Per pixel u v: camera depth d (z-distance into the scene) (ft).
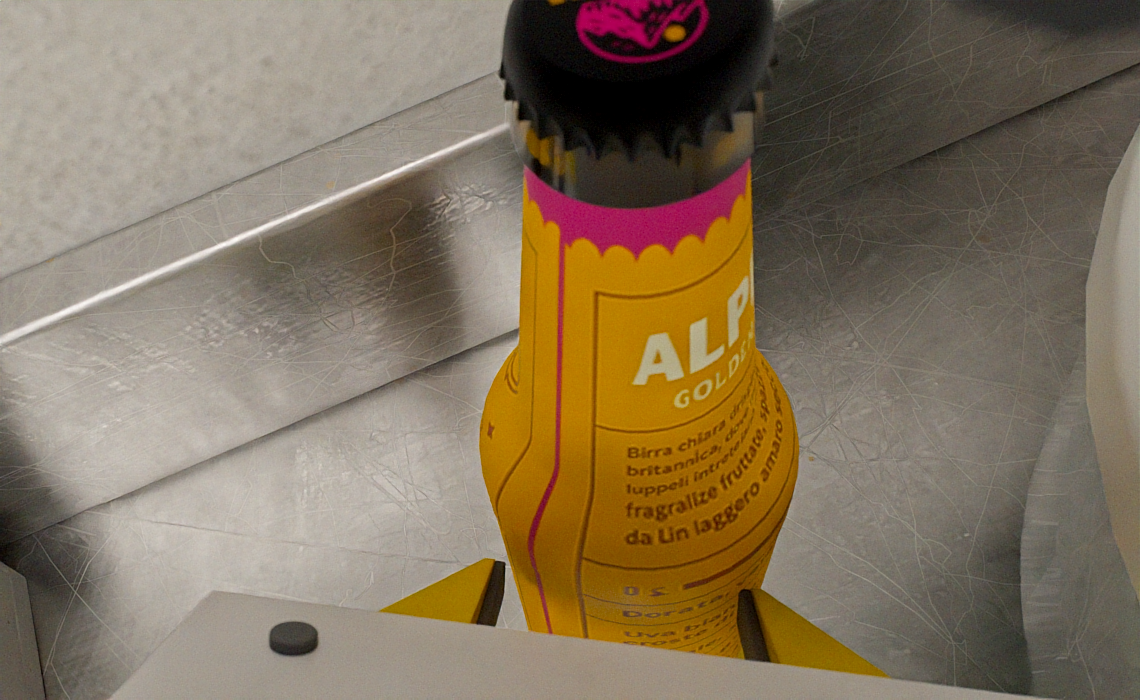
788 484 0.547
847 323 1.056
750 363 0.477
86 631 1.059
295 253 0.900
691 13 0.323
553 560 0.563
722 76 0.312
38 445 0.997
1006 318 1.022
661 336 0.414
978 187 1.105
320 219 0.876
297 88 0.862
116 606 1.066
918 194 1.116
